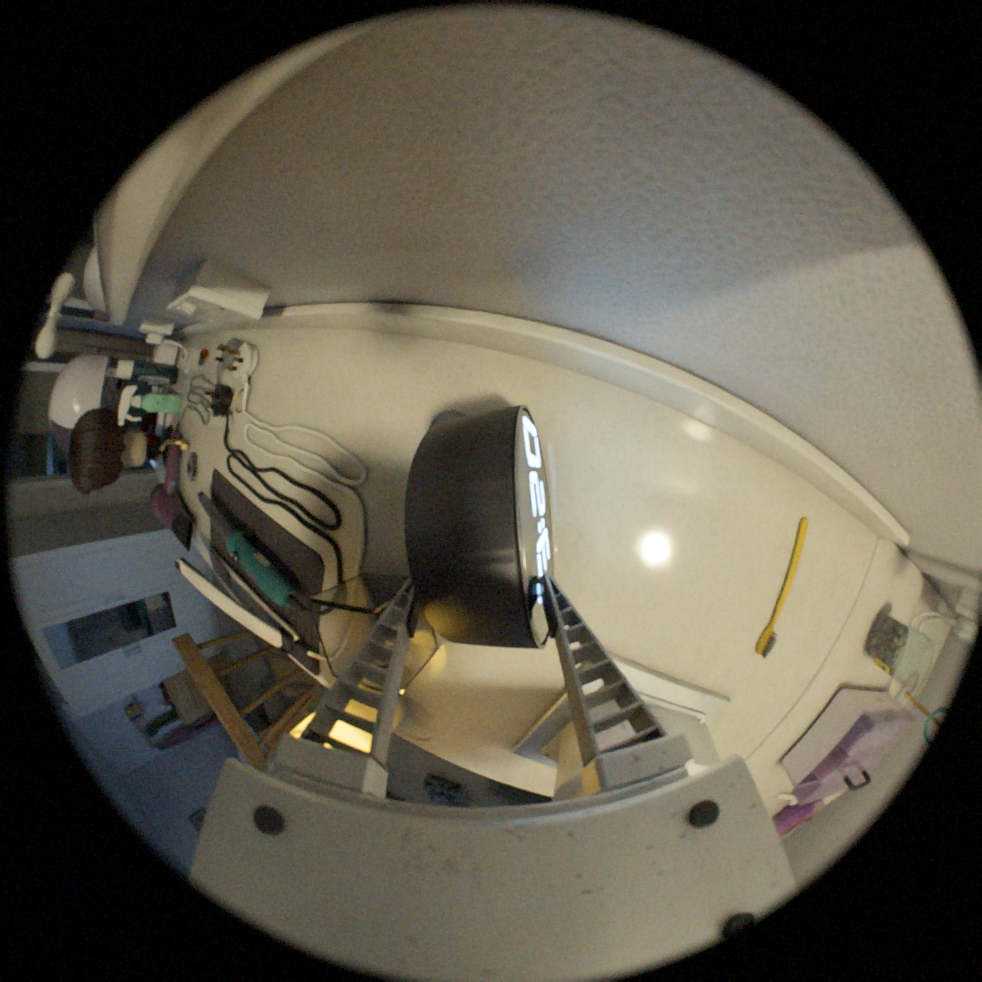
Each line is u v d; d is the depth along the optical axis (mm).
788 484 171
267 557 317
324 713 61
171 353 411
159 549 1144
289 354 287
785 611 175
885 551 126
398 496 257
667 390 166
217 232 69
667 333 121
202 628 1587
